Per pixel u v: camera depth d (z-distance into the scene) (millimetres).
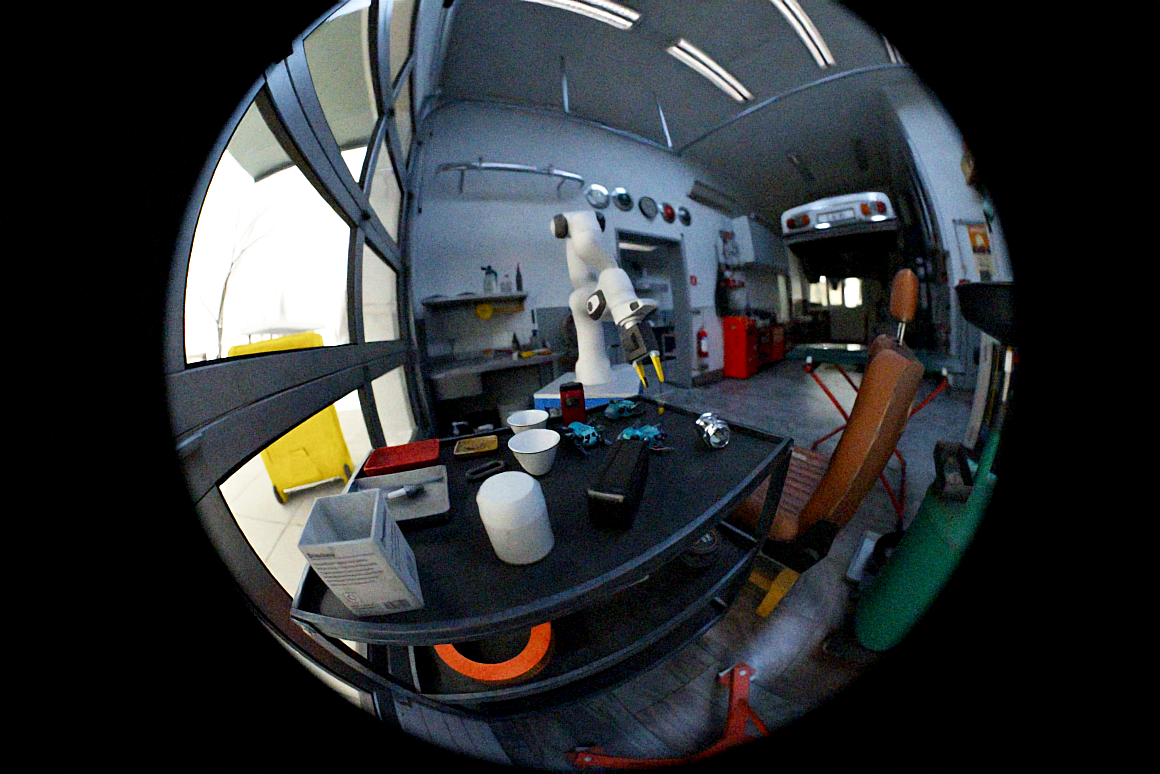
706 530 247
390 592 112
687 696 203
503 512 206
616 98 2301
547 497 349
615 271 716
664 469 397
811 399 2350
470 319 2131
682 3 720
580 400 598
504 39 1179
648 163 3038
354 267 560
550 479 399
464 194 1993
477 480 384
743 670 205
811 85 756
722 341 3929
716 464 382
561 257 2522
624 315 679
